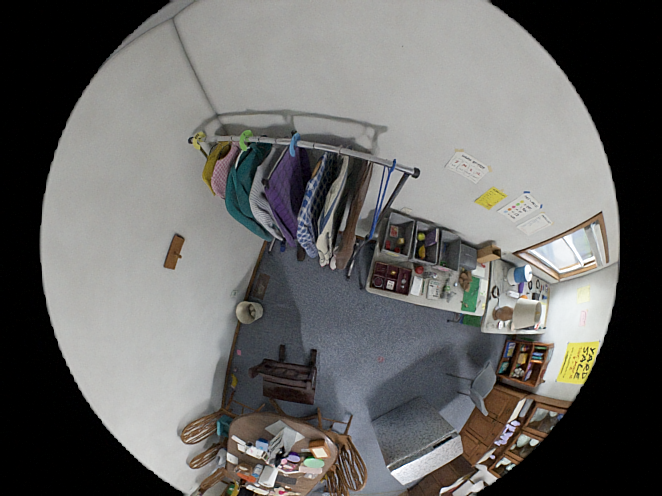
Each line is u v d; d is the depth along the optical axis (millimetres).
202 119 648
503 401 873
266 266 2021
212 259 1167
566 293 751
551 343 693
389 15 173
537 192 466
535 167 374
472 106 365
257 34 281
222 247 1265
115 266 371
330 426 1433
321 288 1953
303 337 1799
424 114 507
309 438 849
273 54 384
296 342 1781
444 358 1665
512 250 1060
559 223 463
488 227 975
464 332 1746
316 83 512
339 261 991
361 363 1706
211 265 1168
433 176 812
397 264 1280
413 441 797
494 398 1073
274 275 1992
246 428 847
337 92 538
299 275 1994
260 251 1995
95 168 171
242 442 769
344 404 1544
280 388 1224
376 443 1299
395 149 747
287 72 471
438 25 142
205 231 1023
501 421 622
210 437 959
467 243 1318
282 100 621
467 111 397
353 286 1957
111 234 337
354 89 507
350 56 369
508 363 1388
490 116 352
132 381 315
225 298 1447
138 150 366
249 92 580
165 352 684
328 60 401
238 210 767
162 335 681
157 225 616
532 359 895
